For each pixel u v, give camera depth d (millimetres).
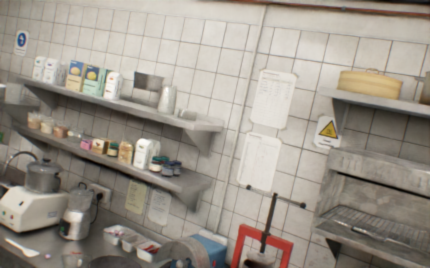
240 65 2254
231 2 2299
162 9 2543
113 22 2740
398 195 1819
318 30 2041
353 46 1954
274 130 2145
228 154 2279
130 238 2469
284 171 2112
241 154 2239
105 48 2772
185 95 2434
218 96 2320
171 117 2137
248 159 2215
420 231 1772
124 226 2627
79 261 2103
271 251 2138
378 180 1525
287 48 2120
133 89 2639
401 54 1847
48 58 2861
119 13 2715
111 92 2461
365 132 1917
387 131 1869
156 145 2354
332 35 2005
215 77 2335
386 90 1645
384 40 1885
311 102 2049
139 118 2608
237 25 2270
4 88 3067
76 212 2377
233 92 2272
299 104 2080
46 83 2701
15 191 2406
